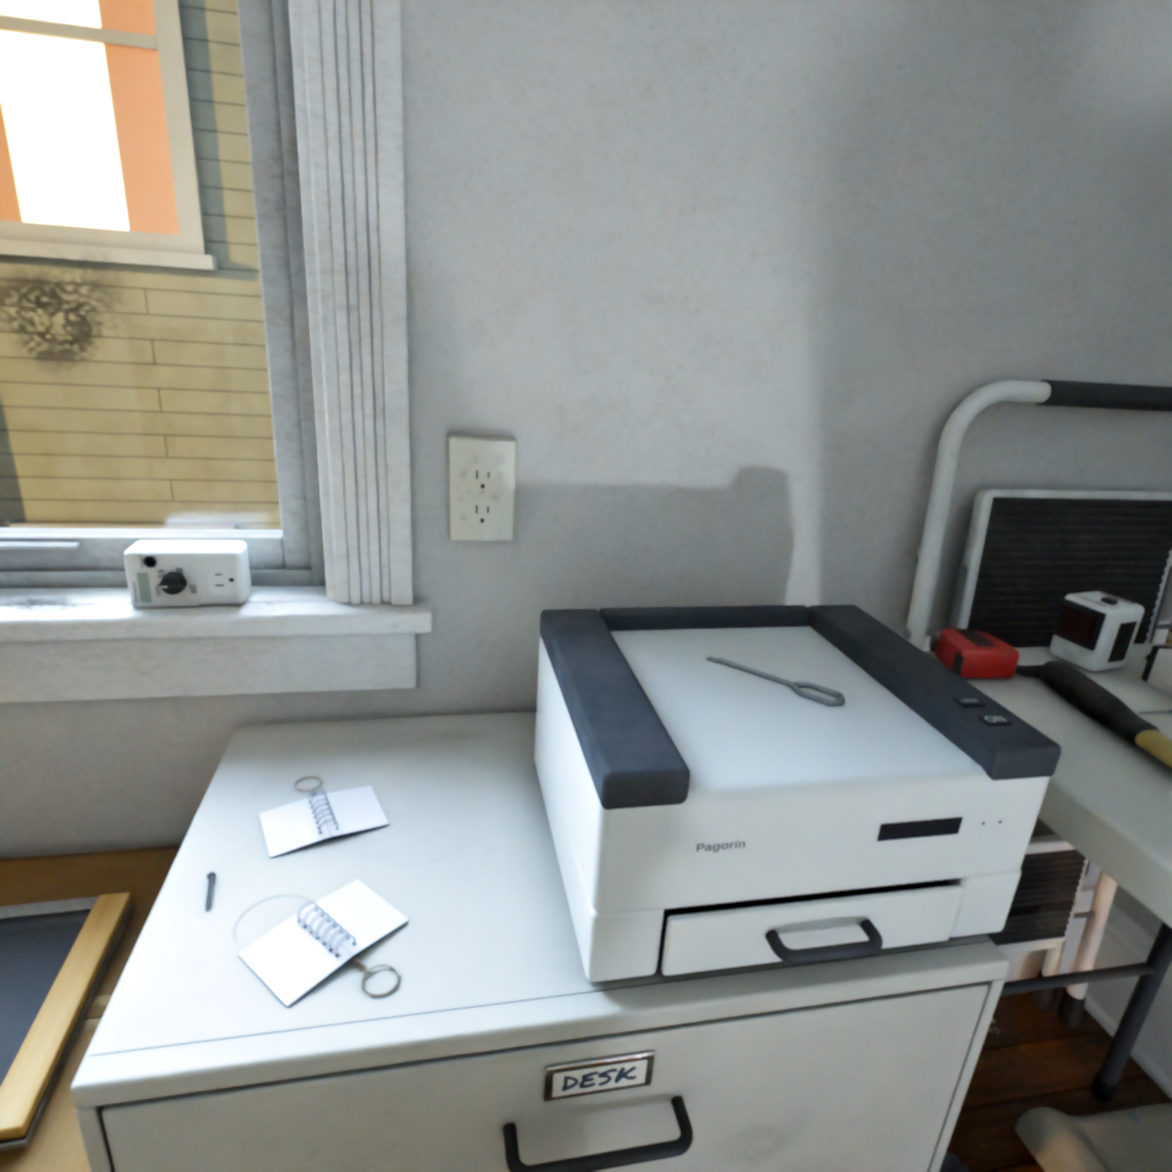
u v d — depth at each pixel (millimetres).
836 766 545
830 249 823
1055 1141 1023
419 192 724
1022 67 796
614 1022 527
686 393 848
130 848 910
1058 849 1131
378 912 596
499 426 819
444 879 640
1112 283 906
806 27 741
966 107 799
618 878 513
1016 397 896
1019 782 558
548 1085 532
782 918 553
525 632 914
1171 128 853
